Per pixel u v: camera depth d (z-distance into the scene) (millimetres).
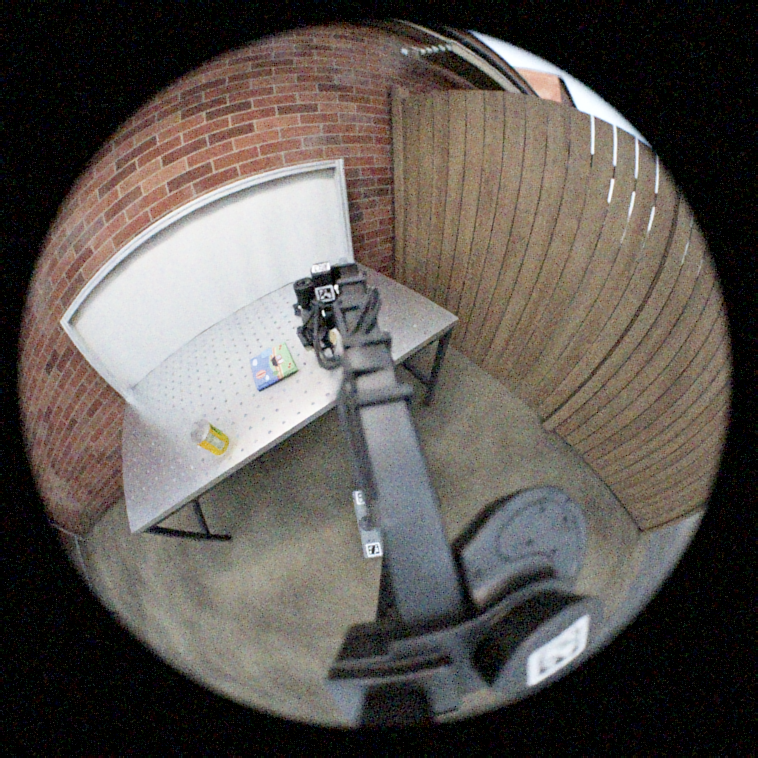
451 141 624
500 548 108
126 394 649
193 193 487
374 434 170
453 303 1384
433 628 68
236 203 626
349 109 543
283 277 1043
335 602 683
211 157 413
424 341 761
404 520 126
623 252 364
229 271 823
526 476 1028
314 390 651
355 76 341
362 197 1044
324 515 997
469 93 311
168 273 604
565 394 973
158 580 480
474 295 1207
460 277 1211
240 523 932
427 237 1210
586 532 92
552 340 914
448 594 90
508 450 1146
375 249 1386
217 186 543
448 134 600
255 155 539
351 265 369
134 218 338
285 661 346
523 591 68
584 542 87
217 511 958
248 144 472
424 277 1454
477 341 1395
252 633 457
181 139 233
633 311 441
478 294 1179
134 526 304
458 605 83
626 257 362
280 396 642
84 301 284
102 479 616
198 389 674
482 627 57
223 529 892
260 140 489
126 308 509
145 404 635
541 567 86
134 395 669
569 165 321
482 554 107
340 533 936
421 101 488
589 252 513
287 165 671
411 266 1487
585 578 464
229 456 520
